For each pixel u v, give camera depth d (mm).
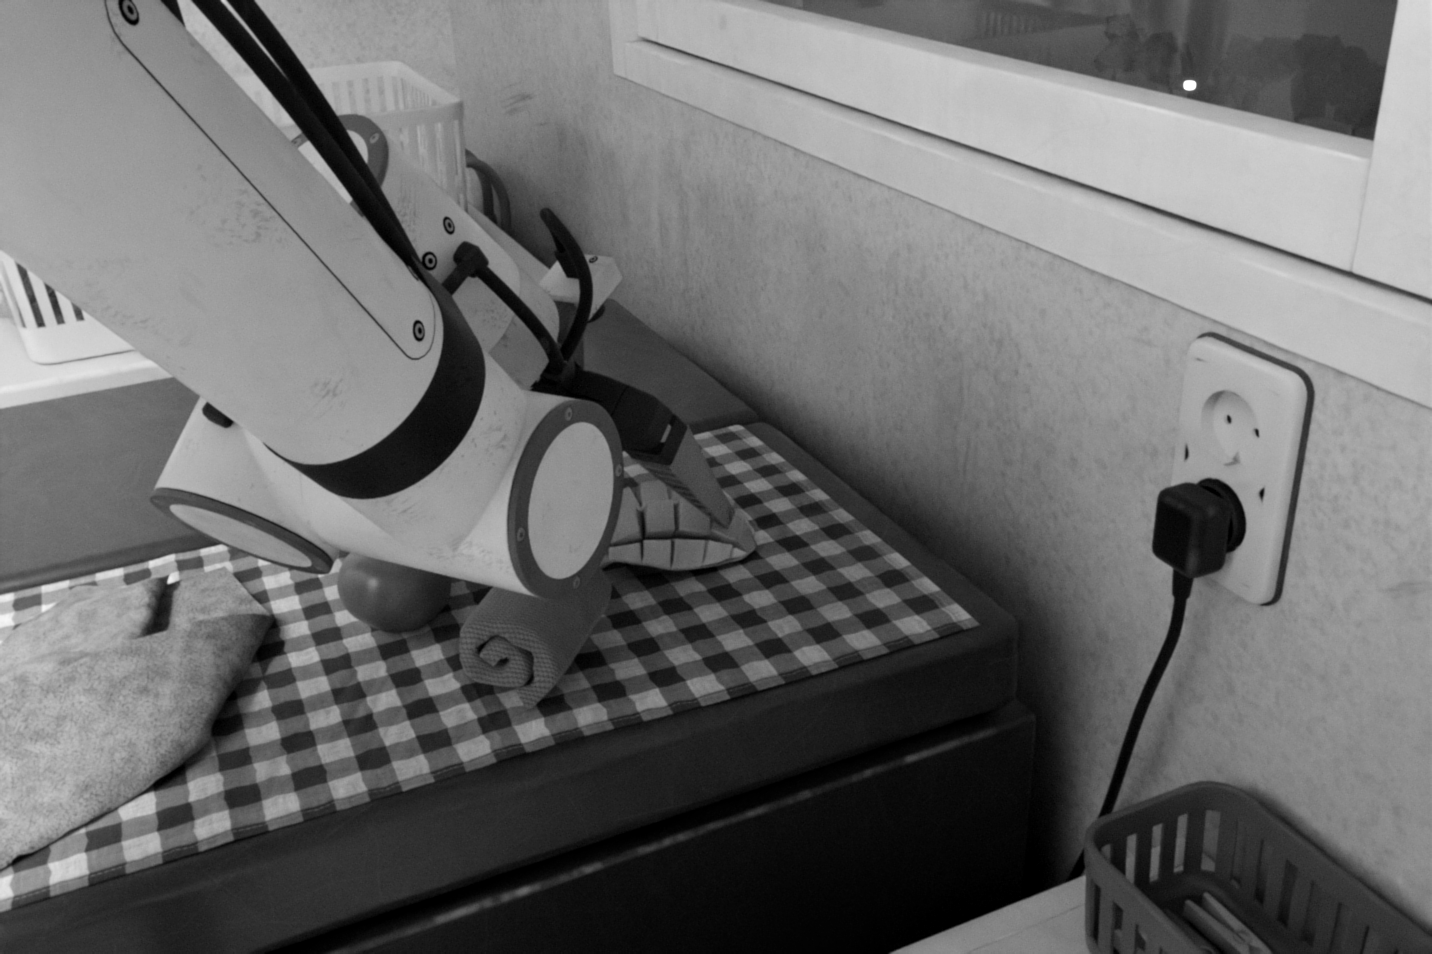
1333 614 640
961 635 754
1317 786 675
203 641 716
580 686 720
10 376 1224
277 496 549
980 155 838
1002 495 876
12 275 1197
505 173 1798
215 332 382
